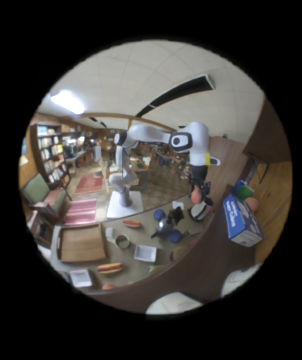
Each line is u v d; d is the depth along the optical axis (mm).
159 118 1941
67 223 556
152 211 568
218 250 62
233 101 237
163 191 2264
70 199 944
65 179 1172
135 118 1993
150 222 473
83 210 976
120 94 650
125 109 1345
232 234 75
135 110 1436
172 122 2082
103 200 1416
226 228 105
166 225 314
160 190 2281
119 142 388
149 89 571
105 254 183
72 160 1351
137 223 410
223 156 1075
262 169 156
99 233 264
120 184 544
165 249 307
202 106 679
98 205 1250
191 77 230
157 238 371
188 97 595
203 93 398
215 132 1469
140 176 2812
